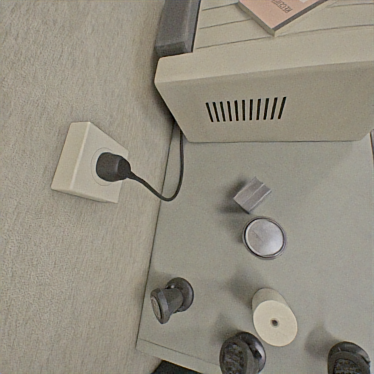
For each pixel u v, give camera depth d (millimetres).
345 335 318
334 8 283
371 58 222
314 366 318
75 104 243
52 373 227
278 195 409
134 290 396
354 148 393
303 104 308
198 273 412
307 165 410
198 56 296
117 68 313
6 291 181
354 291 331
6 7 165
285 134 398
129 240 370
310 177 402
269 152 440
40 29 197
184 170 488
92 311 288
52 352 228
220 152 474
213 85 294
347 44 234
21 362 192
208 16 352
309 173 404
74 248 253
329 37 243
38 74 199
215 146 482
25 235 195
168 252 442
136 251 395
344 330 321
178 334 391
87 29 253
